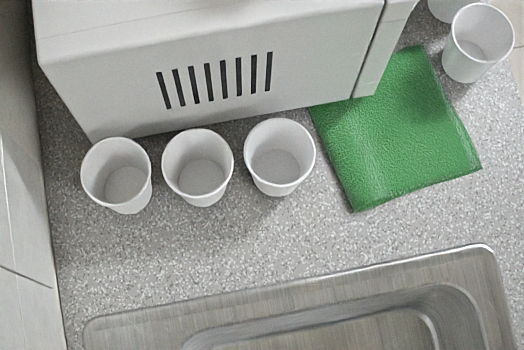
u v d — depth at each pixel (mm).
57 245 889
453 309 933
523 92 1897
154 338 859
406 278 873
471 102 929
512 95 931
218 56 718
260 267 881
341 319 1026
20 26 926
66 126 927
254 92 830
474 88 934
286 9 667
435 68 941
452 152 907
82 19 668
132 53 674
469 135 916
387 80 933
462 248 879
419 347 1020
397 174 901
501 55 876
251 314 865
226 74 766
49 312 784
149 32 663
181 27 664
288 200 900
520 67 1914
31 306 717
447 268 875
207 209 899
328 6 668
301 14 667
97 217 897
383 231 889
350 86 871
